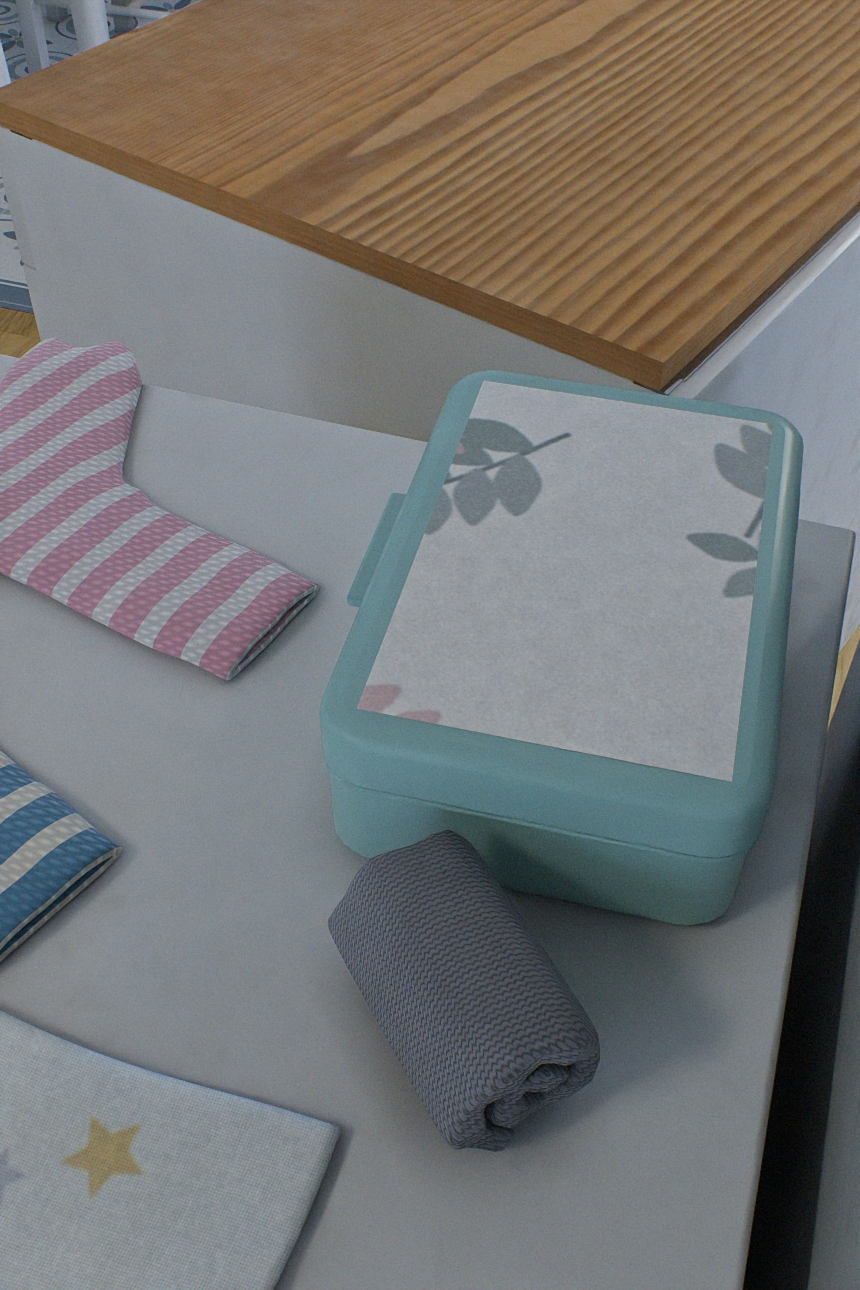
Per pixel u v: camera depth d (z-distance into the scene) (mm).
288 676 496
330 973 409
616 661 412
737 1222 357
